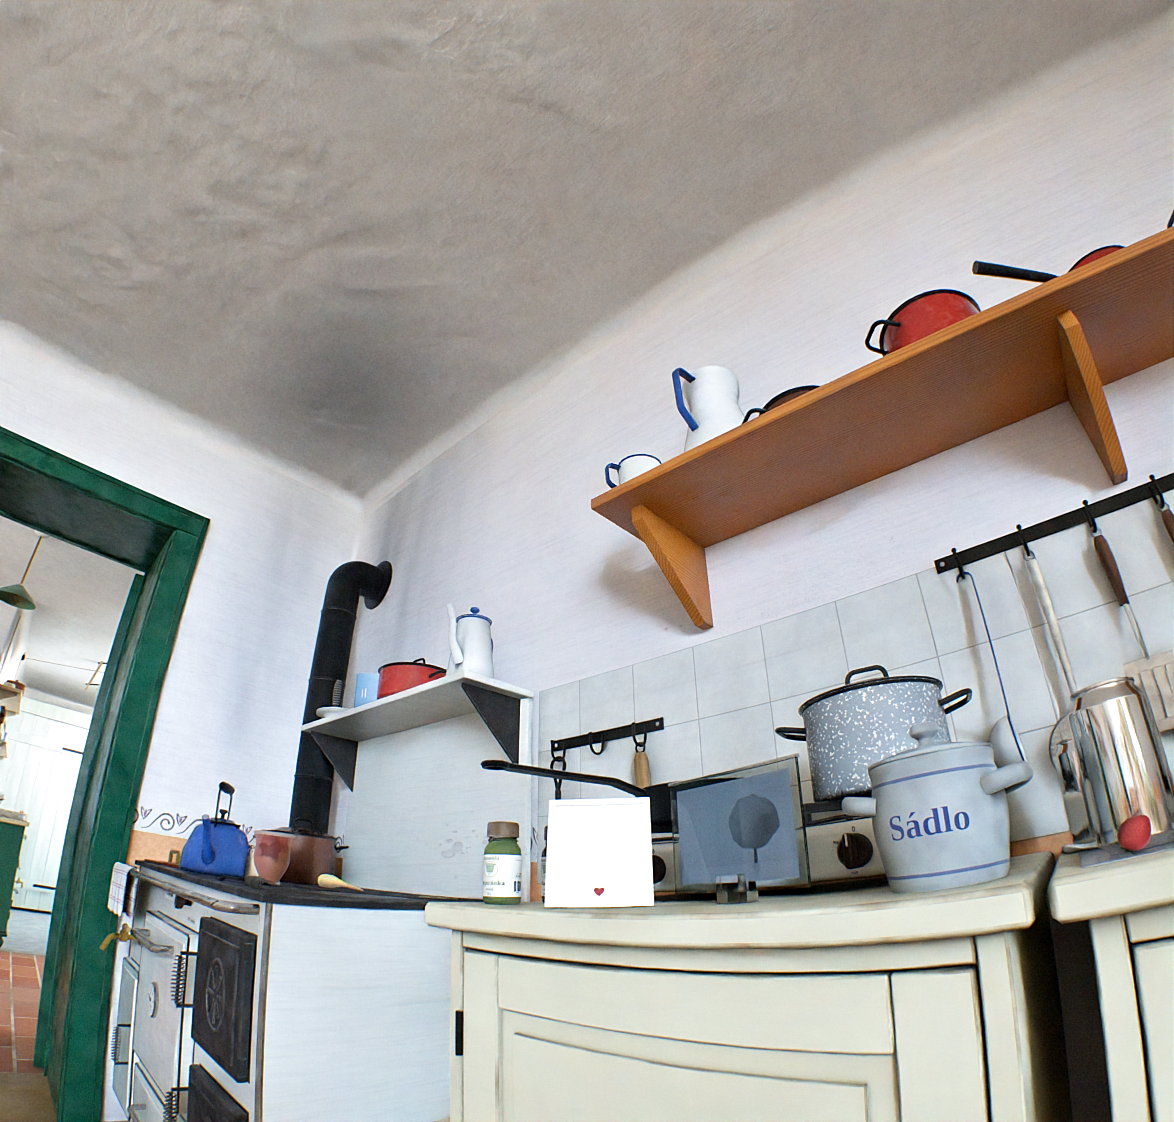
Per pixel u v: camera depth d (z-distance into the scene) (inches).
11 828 110.04
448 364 75.02
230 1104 26.41
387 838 62.12
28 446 59.69
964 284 41.83
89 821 57.99
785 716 39.82
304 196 52.27
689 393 47.85
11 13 29.72
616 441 63.15
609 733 49.02
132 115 40.97
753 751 40.38
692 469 40.84
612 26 40.26
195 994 33.19
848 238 51.85
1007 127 43.16
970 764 15.64
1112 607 28.24
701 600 46.70
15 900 151.37
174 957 37.22
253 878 35.10
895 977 13.16
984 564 34.31
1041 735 28.71
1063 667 28.31
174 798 63.67
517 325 70.03
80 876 54.10
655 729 46.24
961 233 43.42
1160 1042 8.62
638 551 55.18
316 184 51.30
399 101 44.96
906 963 13.14
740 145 50.13
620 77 44.37
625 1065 16.76
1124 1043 9.10
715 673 44.81
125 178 46.39
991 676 31.78
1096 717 14.37
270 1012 28.56
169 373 71.16
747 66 43.17
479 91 44.92
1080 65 37.96
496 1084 19.40
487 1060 20.10
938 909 12.49
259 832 44.94
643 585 53.26
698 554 48.95
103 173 45.28
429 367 75.25
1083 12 34.11
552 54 42.32
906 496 39.85
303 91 42.72
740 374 54.85
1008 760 27.06
